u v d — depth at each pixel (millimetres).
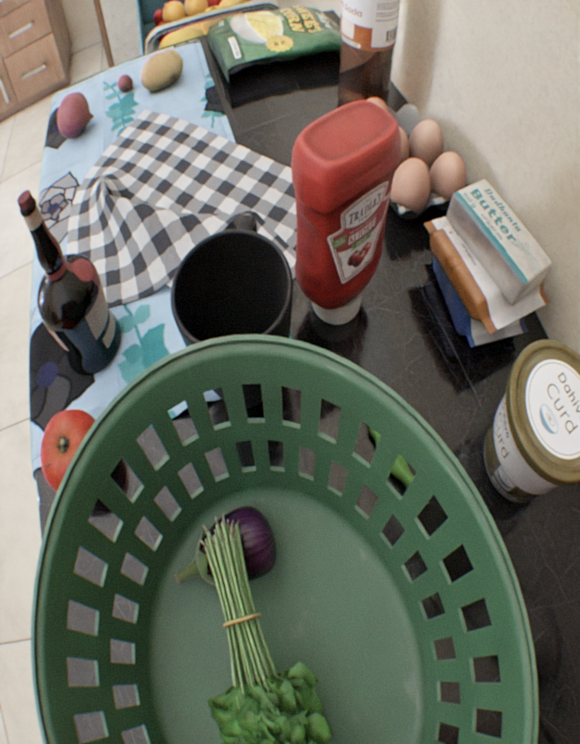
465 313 387
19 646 1021
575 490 348
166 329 418
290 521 346
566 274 368
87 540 244
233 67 558
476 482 357
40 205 497
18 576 1109
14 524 1174
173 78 571
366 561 332
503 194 434
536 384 297
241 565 283
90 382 397
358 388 255
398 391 391
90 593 244
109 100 586
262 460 330
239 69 570
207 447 308
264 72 595
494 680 289
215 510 348
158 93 583
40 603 201
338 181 276
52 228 478
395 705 286
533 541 333
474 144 457
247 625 256
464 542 235
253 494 353
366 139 282
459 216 373
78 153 536
